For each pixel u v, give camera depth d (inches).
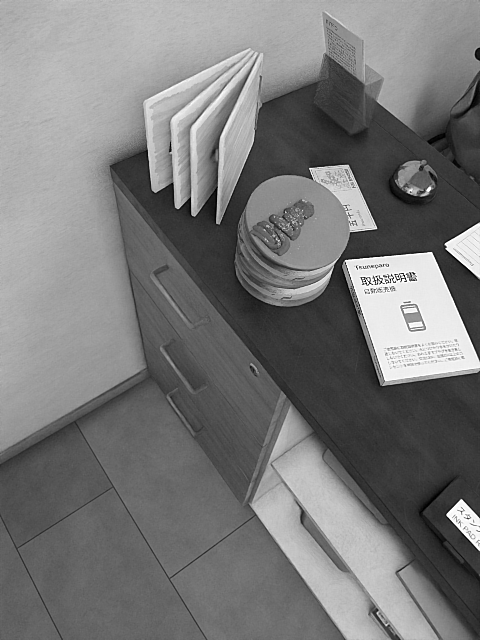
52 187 35.40
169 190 35.18
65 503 57.84
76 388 57.99
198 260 32.34
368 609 51.47
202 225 33.81
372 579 39.20
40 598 52.77
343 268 32.67
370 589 38.83
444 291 31.74
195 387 46.97
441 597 38.20
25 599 52.60
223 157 29.28
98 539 56.18
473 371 29.43
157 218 33.84
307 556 53.69
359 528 41.09
